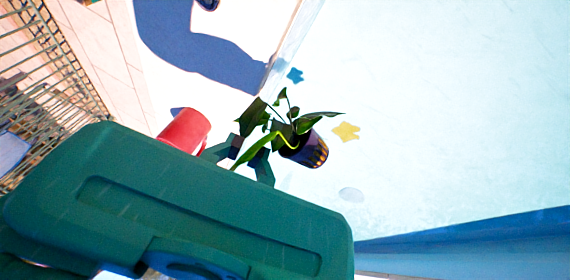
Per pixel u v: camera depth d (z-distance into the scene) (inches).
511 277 29.98
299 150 8.10
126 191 4.04
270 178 6.38
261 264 4.29
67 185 3.50
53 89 88.33
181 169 4.86
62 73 70.45
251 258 4.38
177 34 11.63
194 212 4.38
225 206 4.80
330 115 7.66
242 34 10.25
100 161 4.06
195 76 14.08
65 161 3.72
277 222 5.16
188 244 3.49
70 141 4.00
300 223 5.45
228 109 15.81
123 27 40.76
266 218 5.09
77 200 3.49
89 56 54.36
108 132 4.54
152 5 10.57
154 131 81.06
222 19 9.93
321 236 5.48
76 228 3.18
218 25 10.28
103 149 4.24
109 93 68.75
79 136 4.15
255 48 10.67
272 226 5.03
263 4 8.71
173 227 4.05
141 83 55.75
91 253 3.12
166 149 5.01
